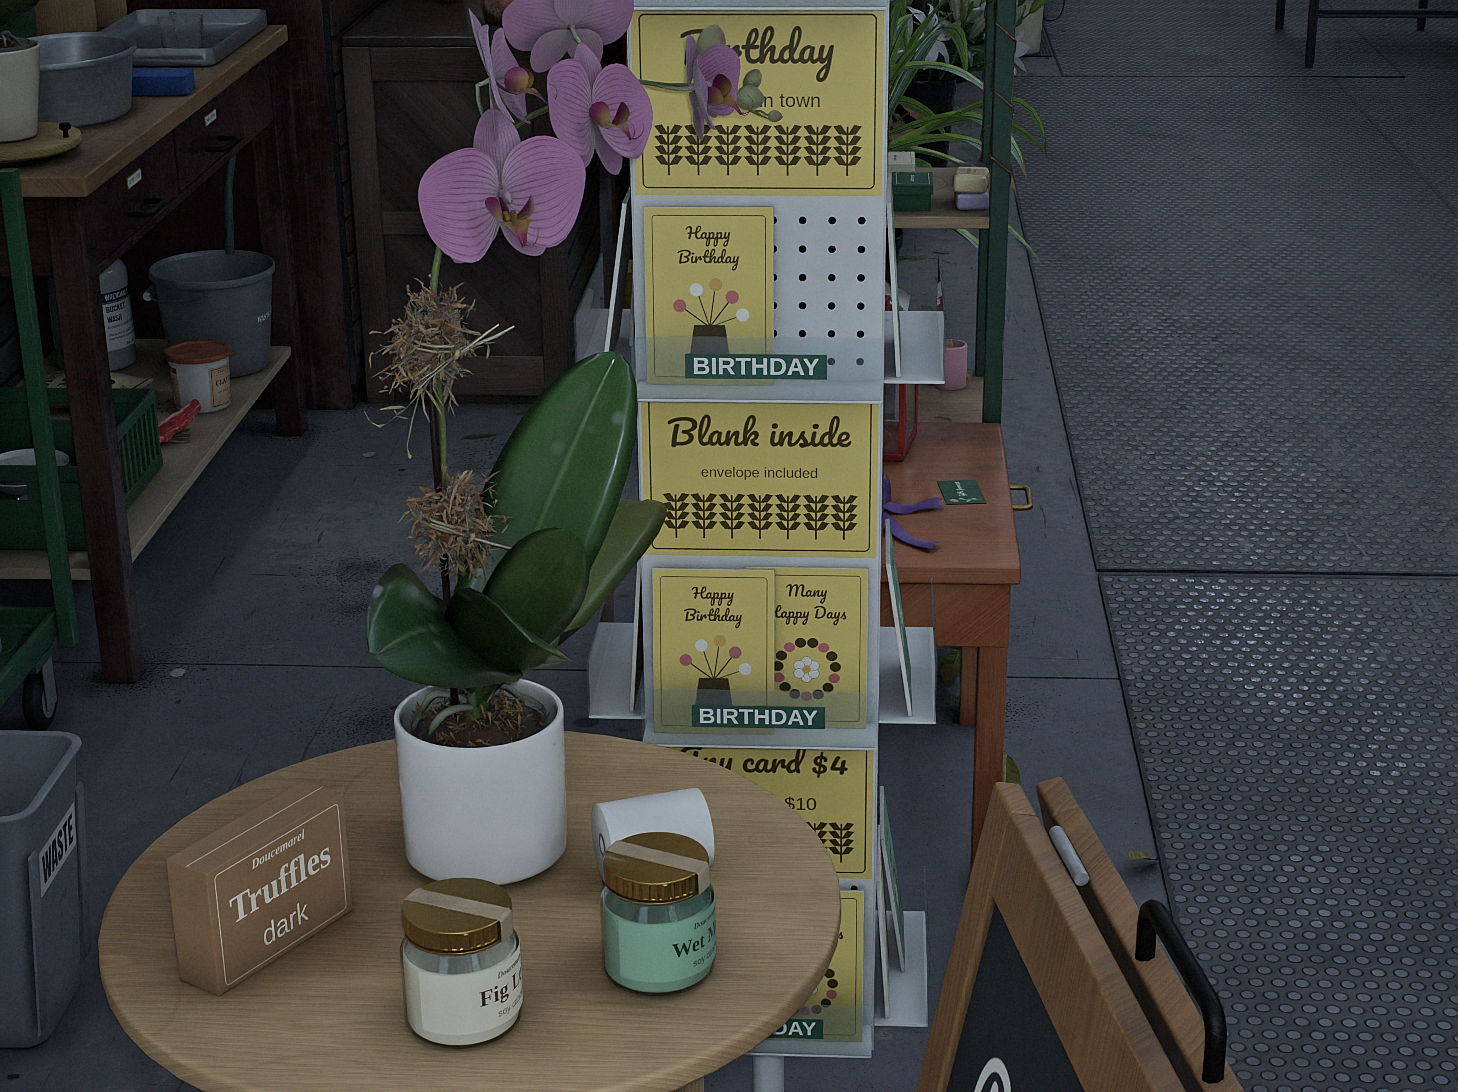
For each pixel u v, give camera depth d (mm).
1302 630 3992
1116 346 5475
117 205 3731
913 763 3568
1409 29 9275
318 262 4996
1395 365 5323
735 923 1748
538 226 1672
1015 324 5660
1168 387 5194
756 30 1928
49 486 3598
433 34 4868
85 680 3866
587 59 1711
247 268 4795
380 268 5043
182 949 1669
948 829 3379
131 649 3829
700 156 1971
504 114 1631
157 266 4712
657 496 2091
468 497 1721
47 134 3641
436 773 1755
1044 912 1424
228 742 3654
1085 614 4074
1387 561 4267
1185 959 1272
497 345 5101
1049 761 3570
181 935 1664
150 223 3912
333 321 5044
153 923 1755
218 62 4338
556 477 1751
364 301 5073
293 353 4892
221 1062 1589
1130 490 4611
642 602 2135
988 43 3623
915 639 2332
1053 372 5316
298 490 4668
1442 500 4546
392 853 1849
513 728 1779
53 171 3540
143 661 3889
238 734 3679
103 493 3724
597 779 1960
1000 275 3463
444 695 1797
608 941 1663
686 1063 1587
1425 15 8442
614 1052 1596
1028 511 4526
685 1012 1639
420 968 1584
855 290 2009
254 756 3610
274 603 4151
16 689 3837
